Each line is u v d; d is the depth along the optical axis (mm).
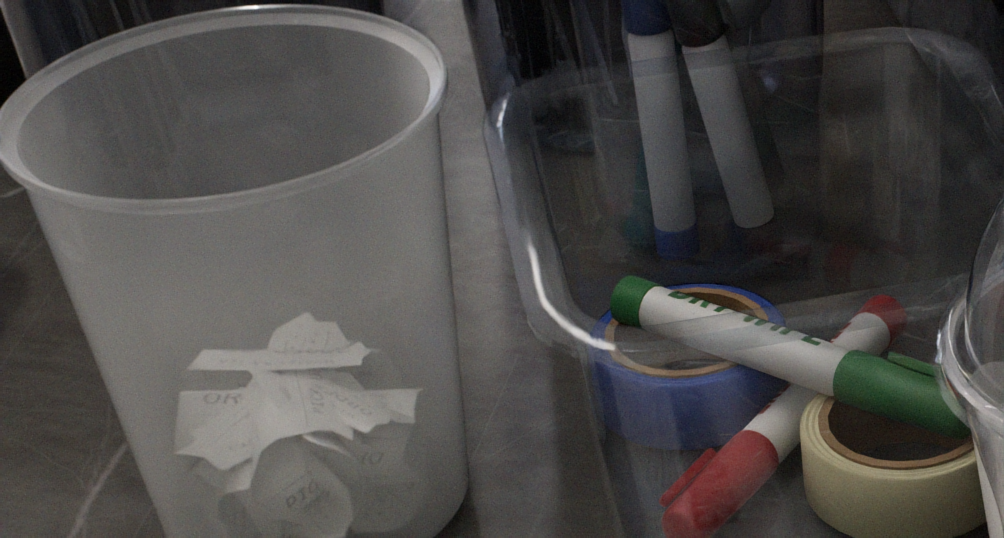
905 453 701
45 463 707
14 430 723
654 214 787
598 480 692
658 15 740
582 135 886
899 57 938
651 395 686
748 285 787
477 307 779
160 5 894
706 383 686
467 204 841
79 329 773
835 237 814
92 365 754
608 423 706
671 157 770
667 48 749
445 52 953
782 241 813
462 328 768
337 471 649
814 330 762
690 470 662
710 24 734
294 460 646
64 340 768
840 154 868
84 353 760
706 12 730
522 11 862
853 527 655
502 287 790
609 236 819
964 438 656
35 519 682
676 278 793
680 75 868
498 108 908
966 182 846
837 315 769
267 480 640
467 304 781
